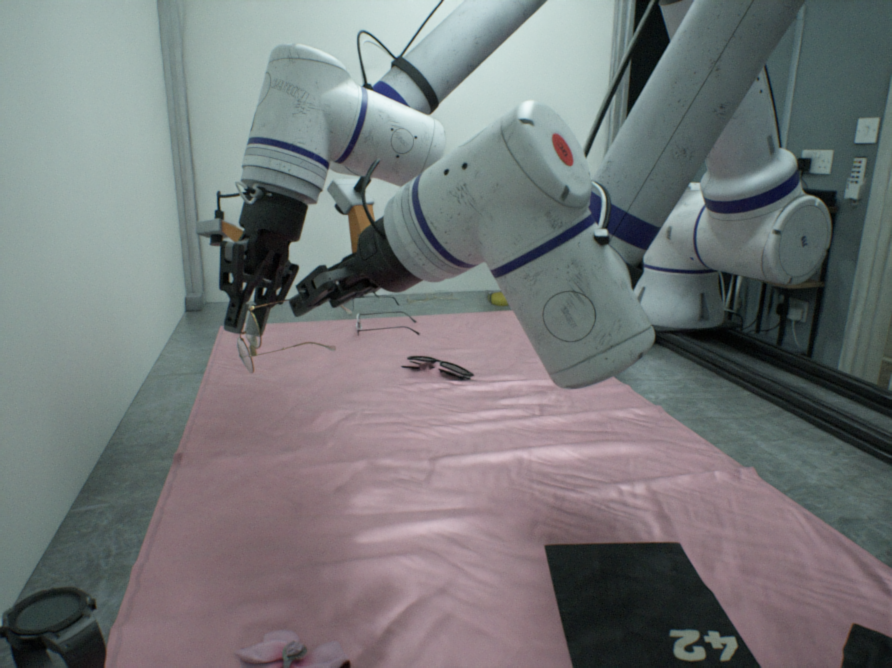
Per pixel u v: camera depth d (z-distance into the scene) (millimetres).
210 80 1513
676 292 1317
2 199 581
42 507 632
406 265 590
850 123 2312
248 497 731
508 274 536
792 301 2610
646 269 1364
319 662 476
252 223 749
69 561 618
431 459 819
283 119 737
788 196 1081
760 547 648
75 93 808
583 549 639
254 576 589
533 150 487
